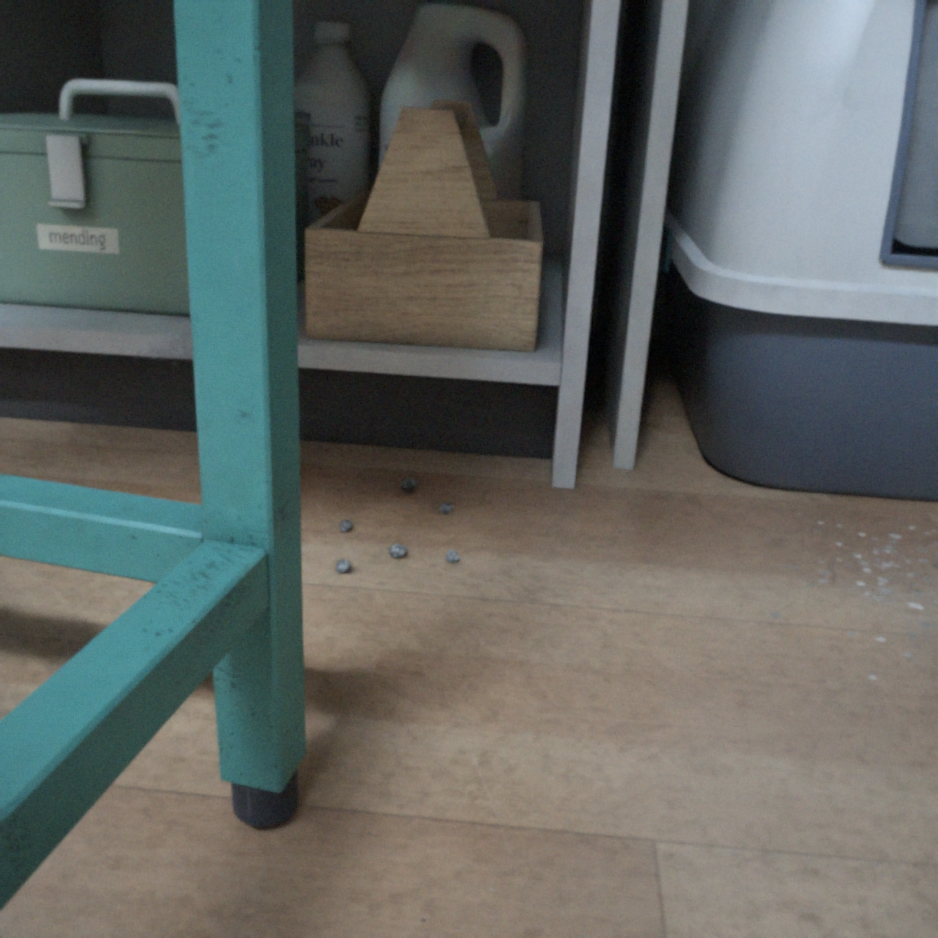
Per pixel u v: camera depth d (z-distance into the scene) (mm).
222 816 415
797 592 627
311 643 544
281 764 389
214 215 310
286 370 342
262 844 402
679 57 690
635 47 908
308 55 1128
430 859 399
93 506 375
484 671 527
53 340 763
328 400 821
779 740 483
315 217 1081
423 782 442
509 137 1019
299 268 942
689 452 857
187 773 439
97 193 777
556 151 1144
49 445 799
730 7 898
